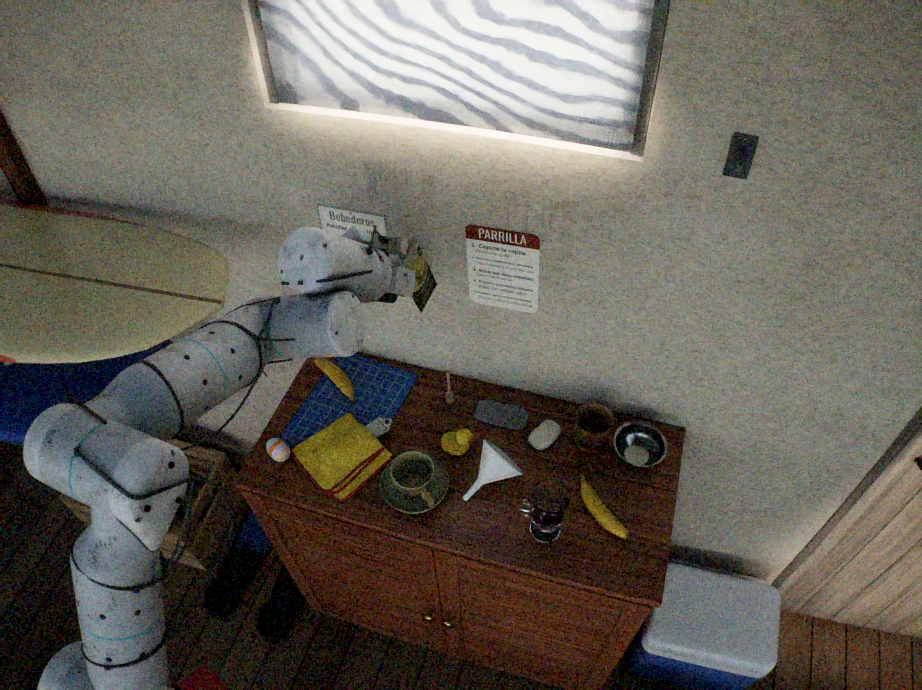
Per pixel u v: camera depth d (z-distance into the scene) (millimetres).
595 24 988
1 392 1559
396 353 1639
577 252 1236
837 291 1112
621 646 1454
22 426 1478
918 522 1506
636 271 1226
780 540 1741
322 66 1185
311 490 1414
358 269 1011
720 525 1772
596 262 1240
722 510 1716
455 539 1335
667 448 1412
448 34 1069
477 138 1120
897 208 962
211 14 1082
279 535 1581
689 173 1044
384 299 1176
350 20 1101
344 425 1509
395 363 1651
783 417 1387
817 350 1223
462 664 1980
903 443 1322
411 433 1511
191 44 1140
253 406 2080
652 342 1346
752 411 1403
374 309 1540
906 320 1105
